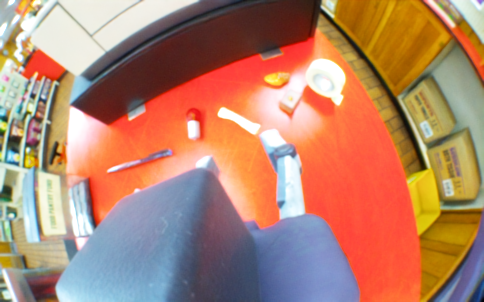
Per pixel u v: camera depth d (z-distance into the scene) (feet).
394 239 0.536
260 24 0.697
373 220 0.593
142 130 0.914
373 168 0.651
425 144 2.661
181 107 0.900
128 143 0.913
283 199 0.185
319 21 4.524
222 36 0.713
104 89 0.709
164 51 0.679
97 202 0.865
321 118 0.755
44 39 0.310
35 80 5.653
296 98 0.756
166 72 0.804
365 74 3.804
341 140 0.713
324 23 4.472
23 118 4.839
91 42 0.473
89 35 0.443
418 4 1.138
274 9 0.624
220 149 0.804
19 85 4.401
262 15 0.647
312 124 0.756
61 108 6.164
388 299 0.434
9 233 5.320
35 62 4.781
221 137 0.818
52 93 6.500
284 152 0.272
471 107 1.136
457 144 1.514
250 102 0.836
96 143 0.975
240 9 0.592
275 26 0.727
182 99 0.912
